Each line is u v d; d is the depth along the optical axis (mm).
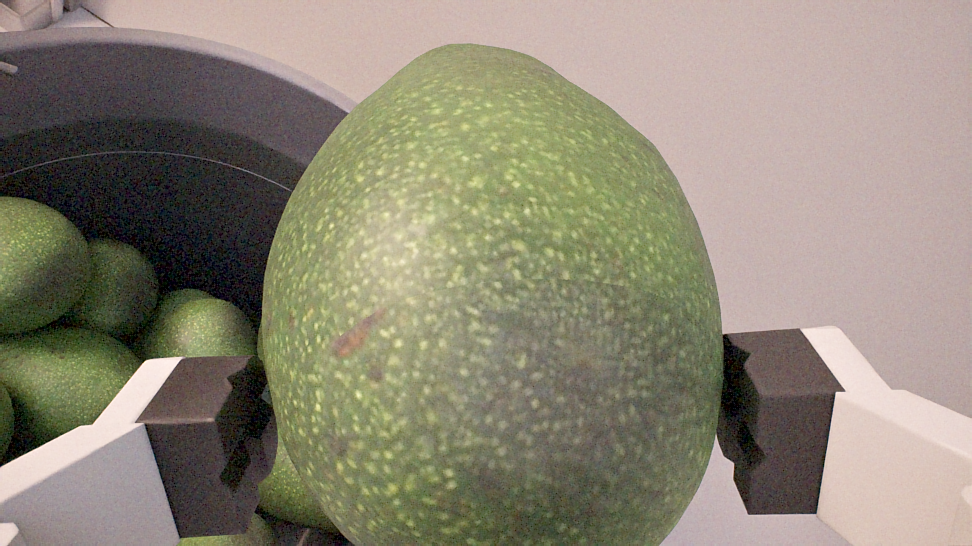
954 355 517
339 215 84
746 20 406
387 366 74
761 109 441
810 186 465
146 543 90
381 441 74
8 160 365
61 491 79
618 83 467
